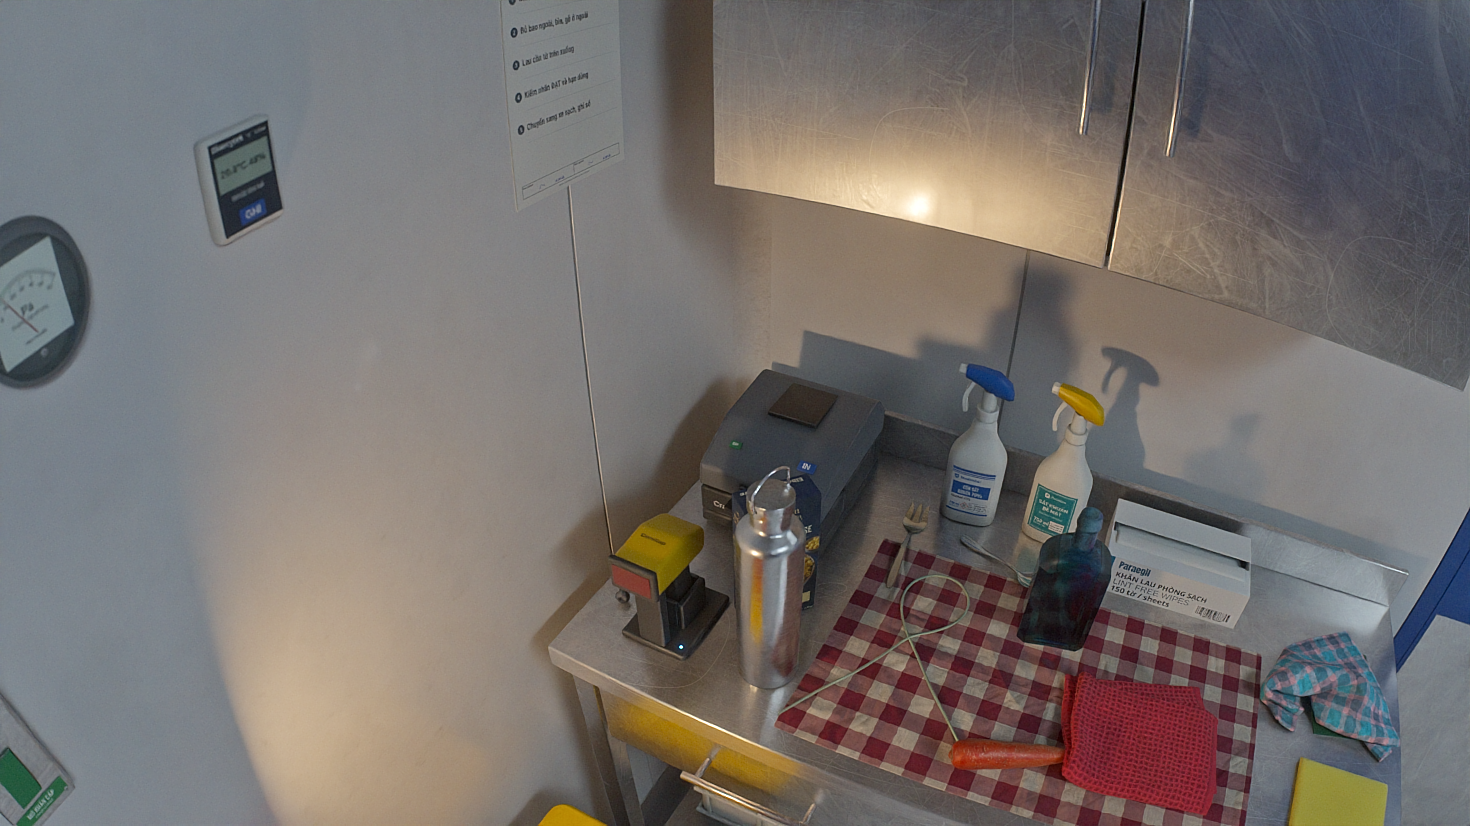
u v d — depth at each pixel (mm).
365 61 623
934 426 1371
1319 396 1065
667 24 1027
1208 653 1045
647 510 1378
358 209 679
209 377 571
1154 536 1184
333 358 703
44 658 431
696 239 1279
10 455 389
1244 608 1112
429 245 780
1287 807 811
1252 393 1127
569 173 948
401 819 936
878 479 1383
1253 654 1034
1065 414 1317
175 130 468
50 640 438
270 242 596
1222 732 928
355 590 799
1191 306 1114
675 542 1000
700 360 1407
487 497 981
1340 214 673
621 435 1238
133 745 527
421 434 846
